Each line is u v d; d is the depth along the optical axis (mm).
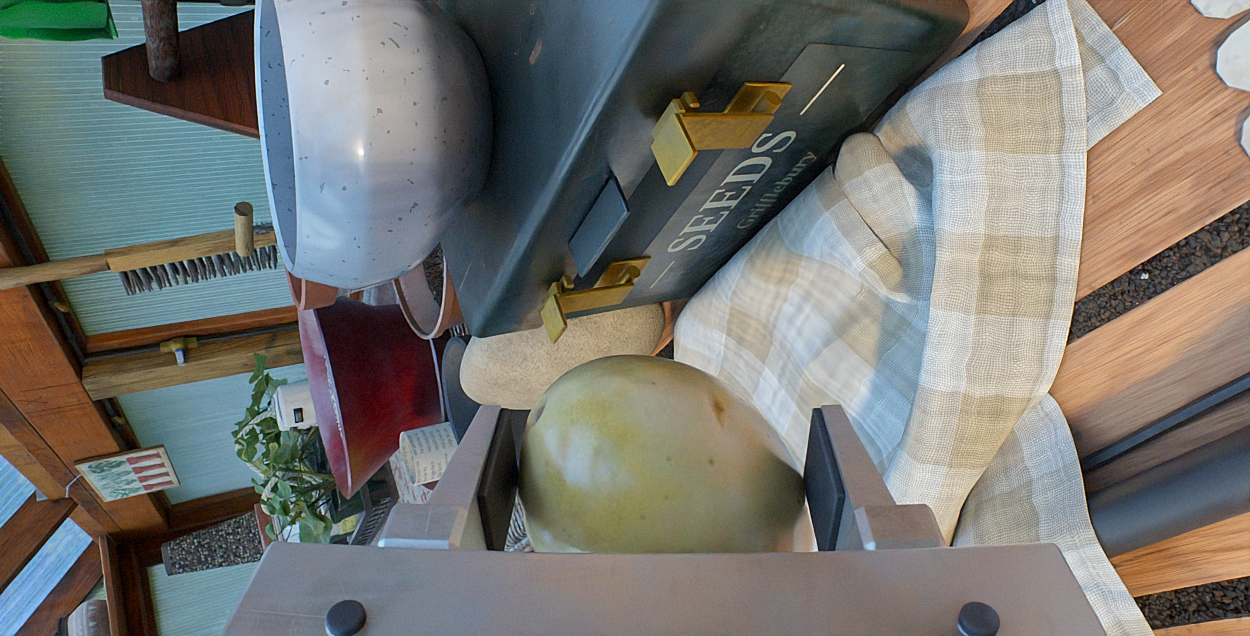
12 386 1055
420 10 237
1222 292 194
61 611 1902
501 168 274
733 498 159
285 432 1203
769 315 336
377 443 799
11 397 1081
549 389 178
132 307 1118
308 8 218
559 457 161
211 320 1235
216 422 1649
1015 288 235
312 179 223
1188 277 201
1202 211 195
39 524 1517
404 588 113
